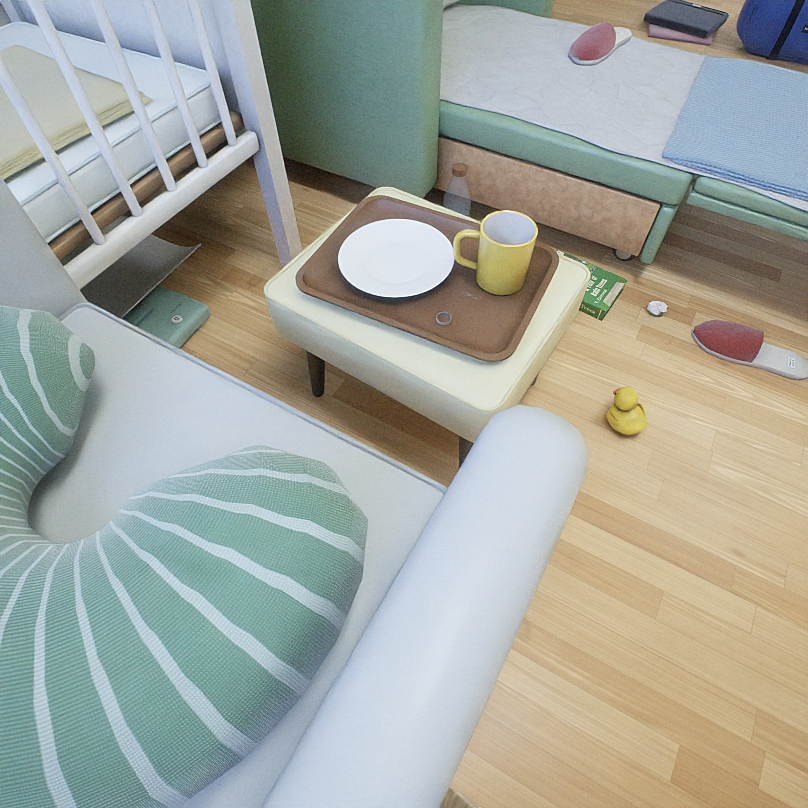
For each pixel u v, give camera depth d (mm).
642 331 1144
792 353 1089
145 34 917
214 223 1365
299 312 784
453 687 237
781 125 1075
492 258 732
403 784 217
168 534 331
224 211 1393
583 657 784
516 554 272
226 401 535
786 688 755
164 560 322
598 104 1145
